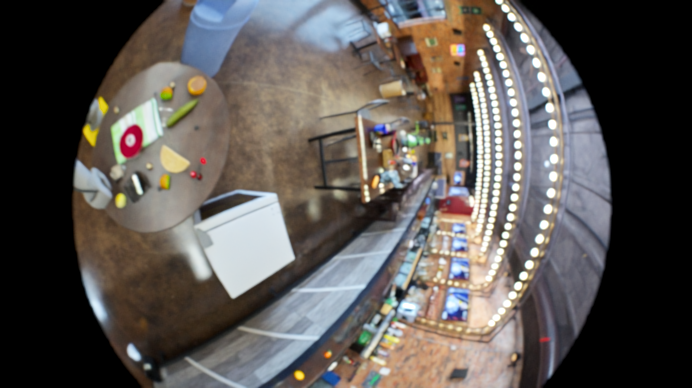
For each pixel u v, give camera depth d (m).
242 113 1.245
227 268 0.628
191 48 0.356
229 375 0.626
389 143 1.995
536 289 1.184
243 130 1.301
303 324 1.397
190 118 0.369
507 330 1.837
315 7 1.405
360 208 3.317
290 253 0.963
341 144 2.597
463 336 2.523
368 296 1.572
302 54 1.610
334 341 1.122
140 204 0.246
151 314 0.459
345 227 2.942
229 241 0.642
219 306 1.158
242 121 1.268
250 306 1.478
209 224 0.557
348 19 2.188
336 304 1.667
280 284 1.854
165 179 0.310
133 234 0.481
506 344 1.466
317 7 1.435
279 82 1.483
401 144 2.452
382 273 1.825
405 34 3.956
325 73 2.043
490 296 3.217
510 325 1.906
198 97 0.366
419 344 2.830
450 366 1.865
